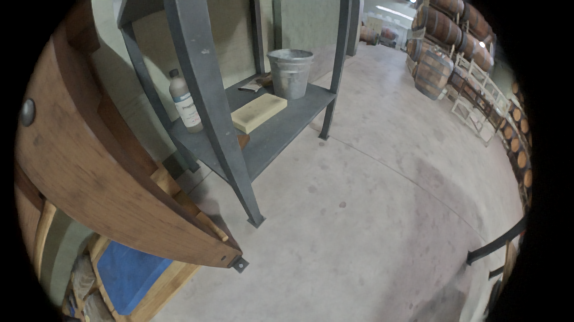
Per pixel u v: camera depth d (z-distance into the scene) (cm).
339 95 131.4
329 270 52.3
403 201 66.4
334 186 75.3
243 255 58.0
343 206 68.6
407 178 74.7
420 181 72.3
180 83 39.8
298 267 54.3
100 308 14.9
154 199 15.9
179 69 53.1
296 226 64.7
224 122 24.6
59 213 20.4
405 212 62.6
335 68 59.9
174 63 49.5
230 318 41.7
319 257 56.0
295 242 60.5
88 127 6.5
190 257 27.9
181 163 80.7
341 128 101.7
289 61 50.5
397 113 116.5
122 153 13.9
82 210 7.3
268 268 54.6
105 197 9.8
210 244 32.6
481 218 43.1
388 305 37.9
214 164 45.9
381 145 91.2
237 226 65.7
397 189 71.0
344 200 70.4
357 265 51.9
